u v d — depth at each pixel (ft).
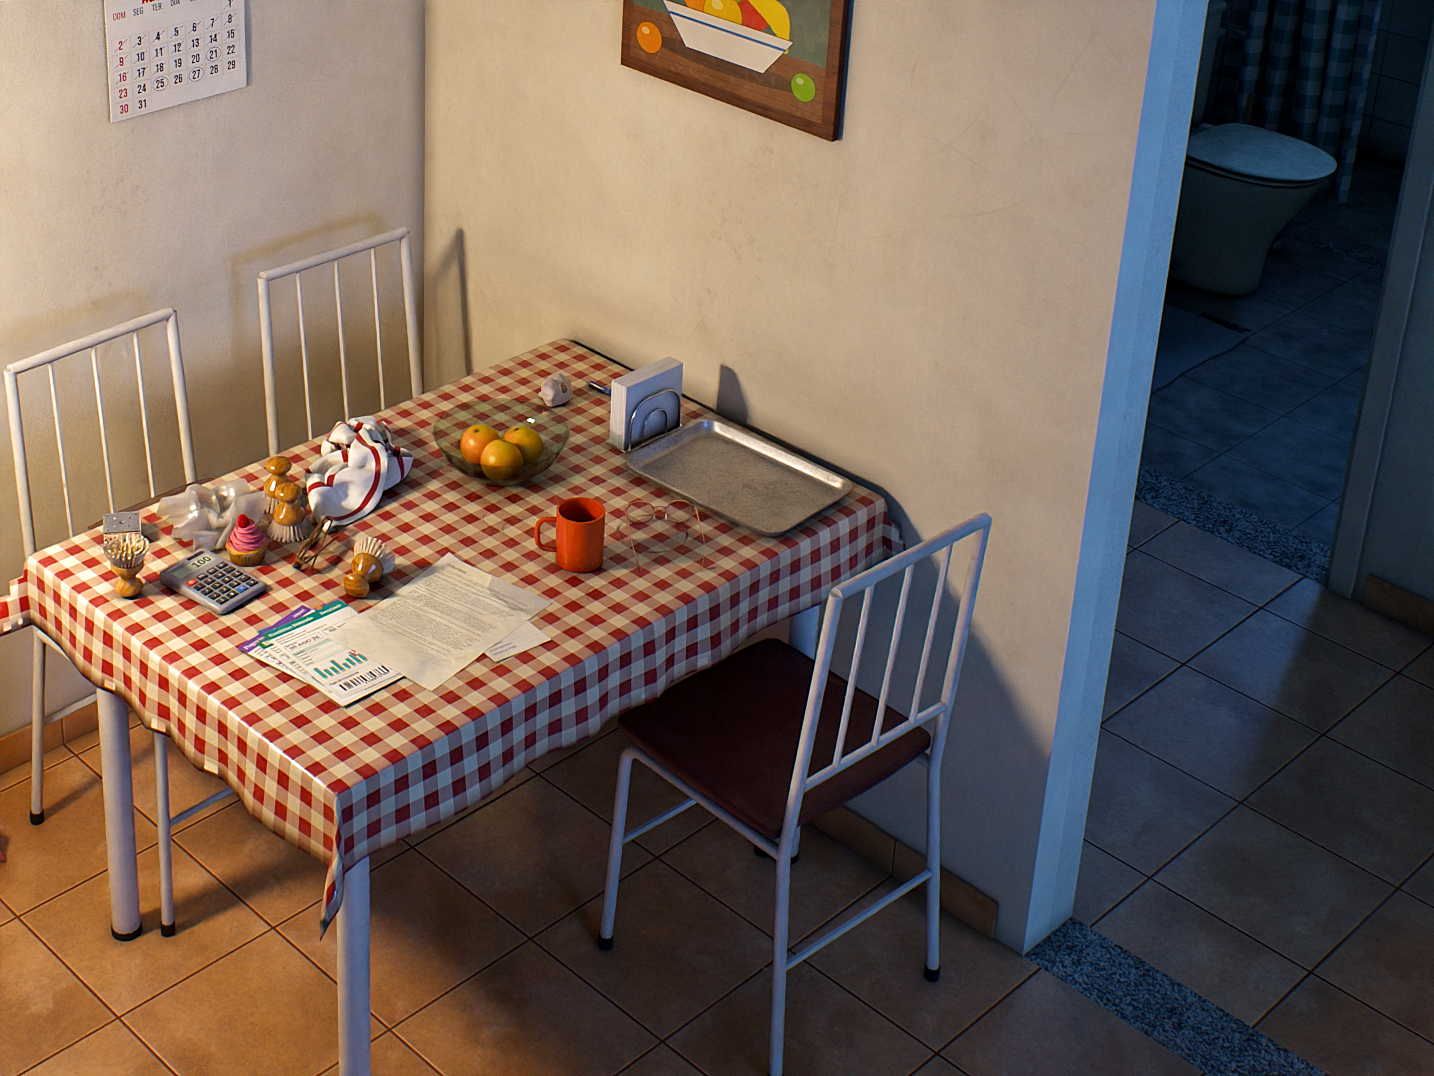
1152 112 10.545
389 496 12.126
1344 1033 11.956
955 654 11.399
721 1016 11.970
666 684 11.244
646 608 11.163
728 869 13.077
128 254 13.244
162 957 12.291
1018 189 11.121
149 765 13.861
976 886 12.594
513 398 13.215
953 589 12.145
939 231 11.576
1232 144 20.389
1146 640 15.390
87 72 12.637
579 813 13.522
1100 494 11.386
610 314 13.728
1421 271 14.906
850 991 12.166
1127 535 11.757
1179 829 13.509
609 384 13.409
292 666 10.613
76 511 13.566
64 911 12.616
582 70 13.350
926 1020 11.976
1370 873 13.172
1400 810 13.726
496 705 10.382
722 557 11.624
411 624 10.981
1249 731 14.444
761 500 12.165
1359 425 15.508
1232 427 18.261
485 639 10.870
